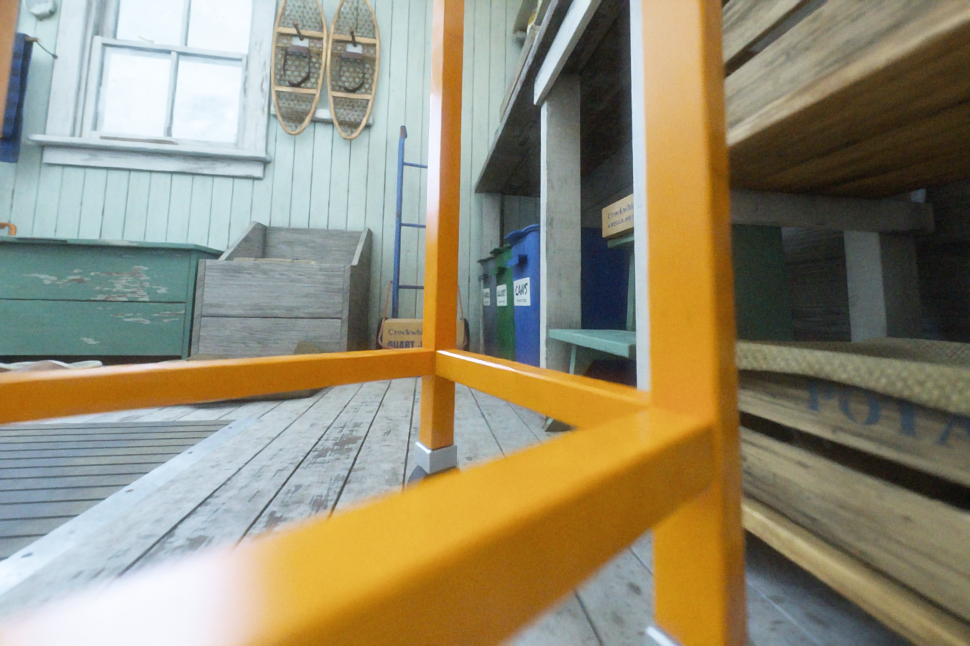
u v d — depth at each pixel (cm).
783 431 33.9
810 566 22.8
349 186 161.3
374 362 33.6
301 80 155.4
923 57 19.2
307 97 157.5
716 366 15.6
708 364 15.7
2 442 55.6
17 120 137.7
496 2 179.3
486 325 145.7
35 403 20.7
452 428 38.5
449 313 39.0
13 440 56.5
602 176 135.0
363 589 5.9
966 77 20.7
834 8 23.4
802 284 62.1
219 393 26.1
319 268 116.4
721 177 17.3
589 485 9.7
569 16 62.0
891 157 31.4
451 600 6.7
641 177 42.3
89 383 22.1
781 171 35.6
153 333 112.2
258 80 157.3
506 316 111.8
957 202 44.2
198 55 158.6
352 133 158.7
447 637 6.6
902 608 18.5
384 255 161.0
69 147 144.5
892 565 19.9
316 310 115.2
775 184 38.6
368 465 51.2
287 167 158.0
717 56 17.9
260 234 147.7
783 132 27.4
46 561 31.1
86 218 144.9
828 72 22.7
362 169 162.8
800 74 25.5
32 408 20.6
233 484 45.0
